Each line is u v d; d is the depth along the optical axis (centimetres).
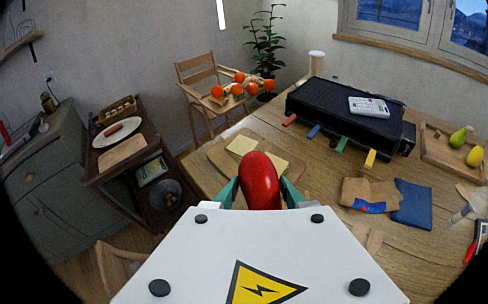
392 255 21.2
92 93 80.3
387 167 43.0
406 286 12.8
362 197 34.5
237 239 5.0
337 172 45.4
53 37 50.7
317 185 42.7
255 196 12.9
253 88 82.3
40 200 30.7
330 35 131.7
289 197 11.2
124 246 68.1
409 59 92.7
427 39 84.7
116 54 86.7
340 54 132.8
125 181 106.0
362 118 49.5
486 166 24.6
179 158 143.8
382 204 31.8
